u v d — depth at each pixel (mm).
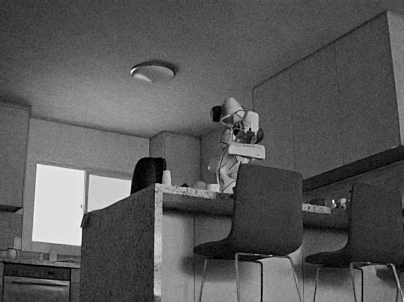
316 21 4729
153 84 5662
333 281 3907
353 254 3405
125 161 7059
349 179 5112
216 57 5315
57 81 5752
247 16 4666
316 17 4671
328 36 4953
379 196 3492
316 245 3910
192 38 4994
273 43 5074
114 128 6953
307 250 3865
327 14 4627
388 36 4490
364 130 4573
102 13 4609
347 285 3956
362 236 3395
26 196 6375
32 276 5601
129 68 5509
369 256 3443
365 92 4619
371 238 3414
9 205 5948
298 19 4703
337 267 3667
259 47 5141
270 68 5519
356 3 4471
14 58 5288
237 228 3030
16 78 5675
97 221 3669
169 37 4975
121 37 4967
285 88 5470
